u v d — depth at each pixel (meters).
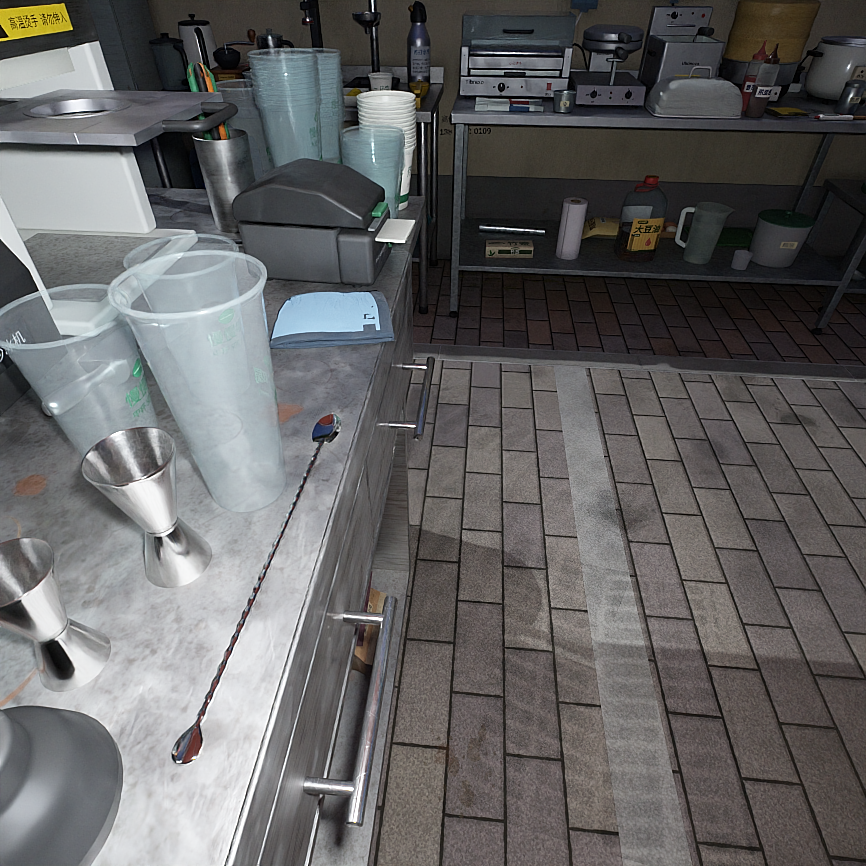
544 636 1.291
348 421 0.505
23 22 0.518
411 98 0.828
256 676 0.325
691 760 1.091
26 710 0.261
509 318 2.441
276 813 0.320
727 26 2.197
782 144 2.440
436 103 2.105
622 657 1.252
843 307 2.526
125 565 0.385
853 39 2.065
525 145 2.537
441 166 2.628
